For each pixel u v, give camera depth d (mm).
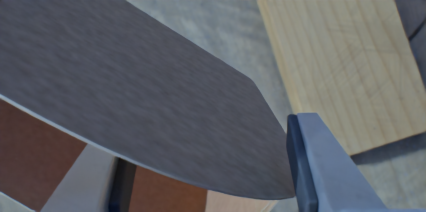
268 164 150
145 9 492
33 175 197
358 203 102
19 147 202
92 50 149
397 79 452
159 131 125
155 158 111
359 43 453
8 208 479
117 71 145
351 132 448
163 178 224
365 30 454
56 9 163
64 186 108
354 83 451
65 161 208
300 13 455
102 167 115
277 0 455
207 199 227
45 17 150
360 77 451
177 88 163
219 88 194
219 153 135
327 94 450
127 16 210
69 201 103
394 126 449
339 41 453
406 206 482
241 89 213
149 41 195
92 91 123
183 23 492
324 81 451
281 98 488
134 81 146
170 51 200
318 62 452
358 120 449
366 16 455
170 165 112
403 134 449
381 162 485
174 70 180
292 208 481
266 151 159
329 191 106
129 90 138
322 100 450
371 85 451
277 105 487
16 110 211
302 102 450
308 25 454
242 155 144
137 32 197
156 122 129
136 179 218
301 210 119
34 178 197
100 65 142
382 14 455
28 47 124
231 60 490
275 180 142
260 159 150
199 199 226
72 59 134
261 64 490
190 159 121
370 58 453
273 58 490
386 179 484
